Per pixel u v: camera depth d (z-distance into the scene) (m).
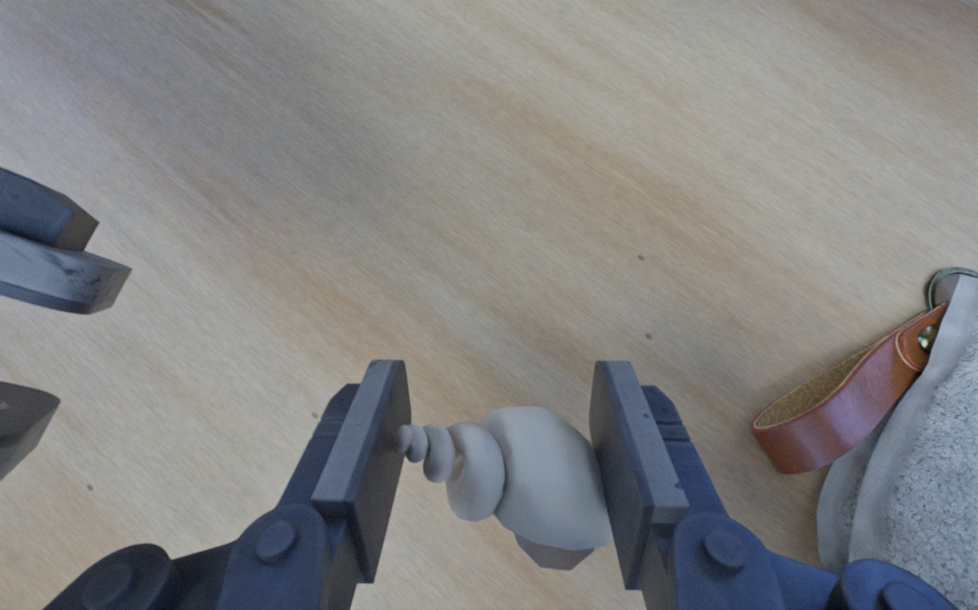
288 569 0.056
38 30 0.219
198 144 0.206
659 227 0.195
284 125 0.207
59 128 0.209
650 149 0.202
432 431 0.090
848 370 0.179
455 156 0.203
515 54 0.213
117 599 0.053
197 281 0.193
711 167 0.200
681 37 0.213
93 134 0.208
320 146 0.205
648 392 0.091
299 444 0.180
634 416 0.080
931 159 0.200
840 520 0.162
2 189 0.053
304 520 0.062
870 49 0.211
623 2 0.218
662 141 0.203
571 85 0.209
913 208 0.195
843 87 0.207
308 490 0.072
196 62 0.214
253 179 0.202
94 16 0.220
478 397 0.182
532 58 0.212
